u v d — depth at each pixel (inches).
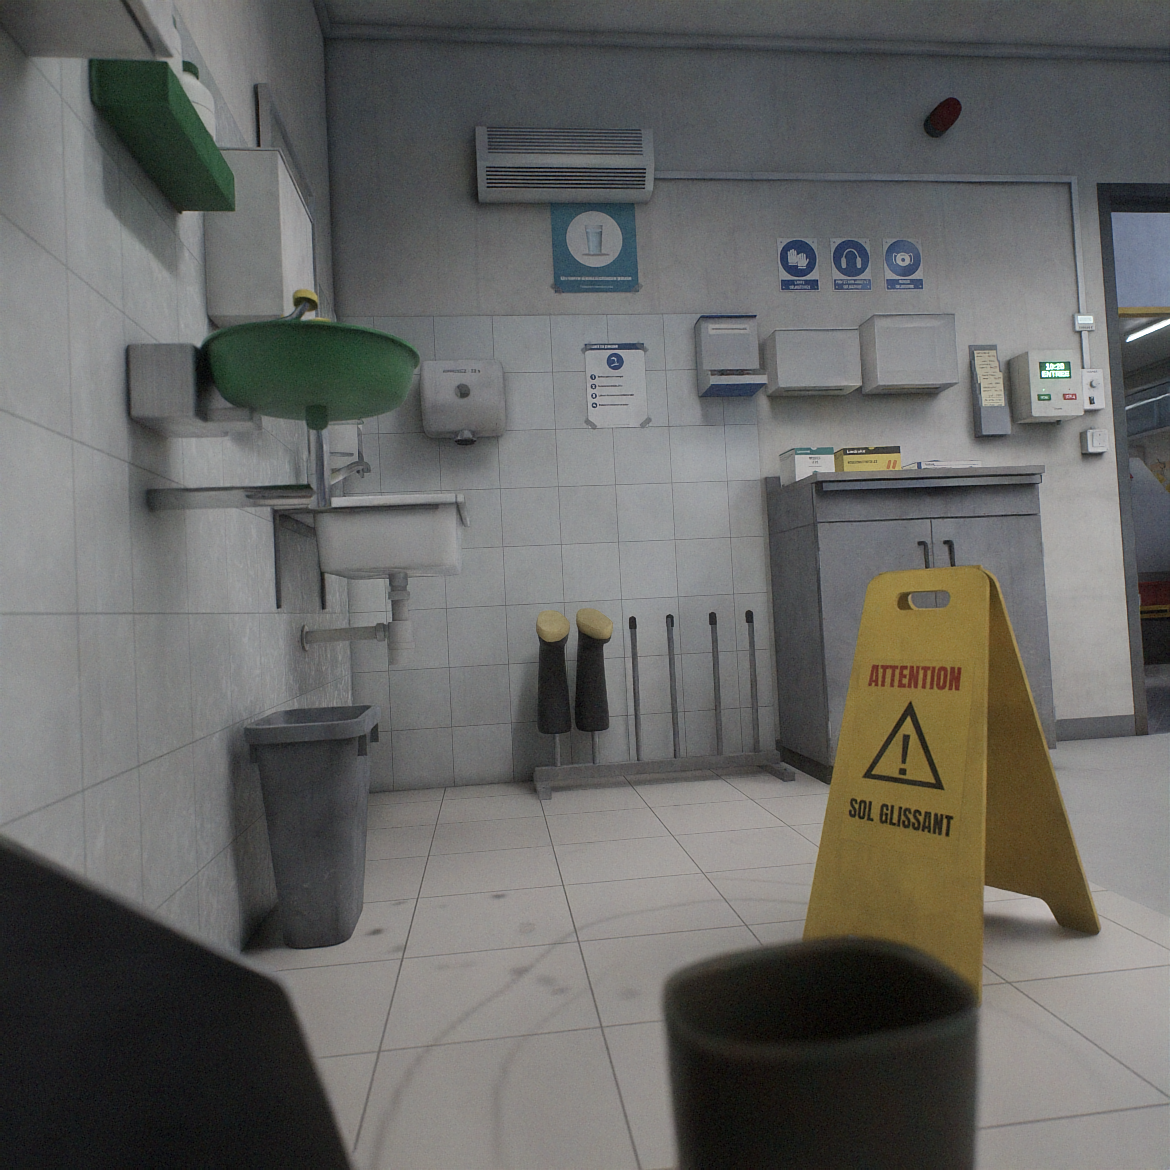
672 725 107.58
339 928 58.21
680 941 55.96
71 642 36.61
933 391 119.15
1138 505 225.51
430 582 110.63
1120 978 47.62
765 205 118.25
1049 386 117.44
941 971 17.56
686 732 113.79
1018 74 123.51
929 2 112.79
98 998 21.00
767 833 80.67
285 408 47.22
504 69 114.70
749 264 117.66
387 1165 34.57
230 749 57.84
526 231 114.20
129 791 41.68
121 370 43.04
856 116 120.33
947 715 50.22
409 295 112.05
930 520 101.38
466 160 113.62
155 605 46.01
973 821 47.29
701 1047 15.14
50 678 34.73
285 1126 21.40
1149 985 46.63
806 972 18.99
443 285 112.62
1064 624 121.05
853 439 118.44
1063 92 124.24
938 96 121.91
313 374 42.61
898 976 18.60
